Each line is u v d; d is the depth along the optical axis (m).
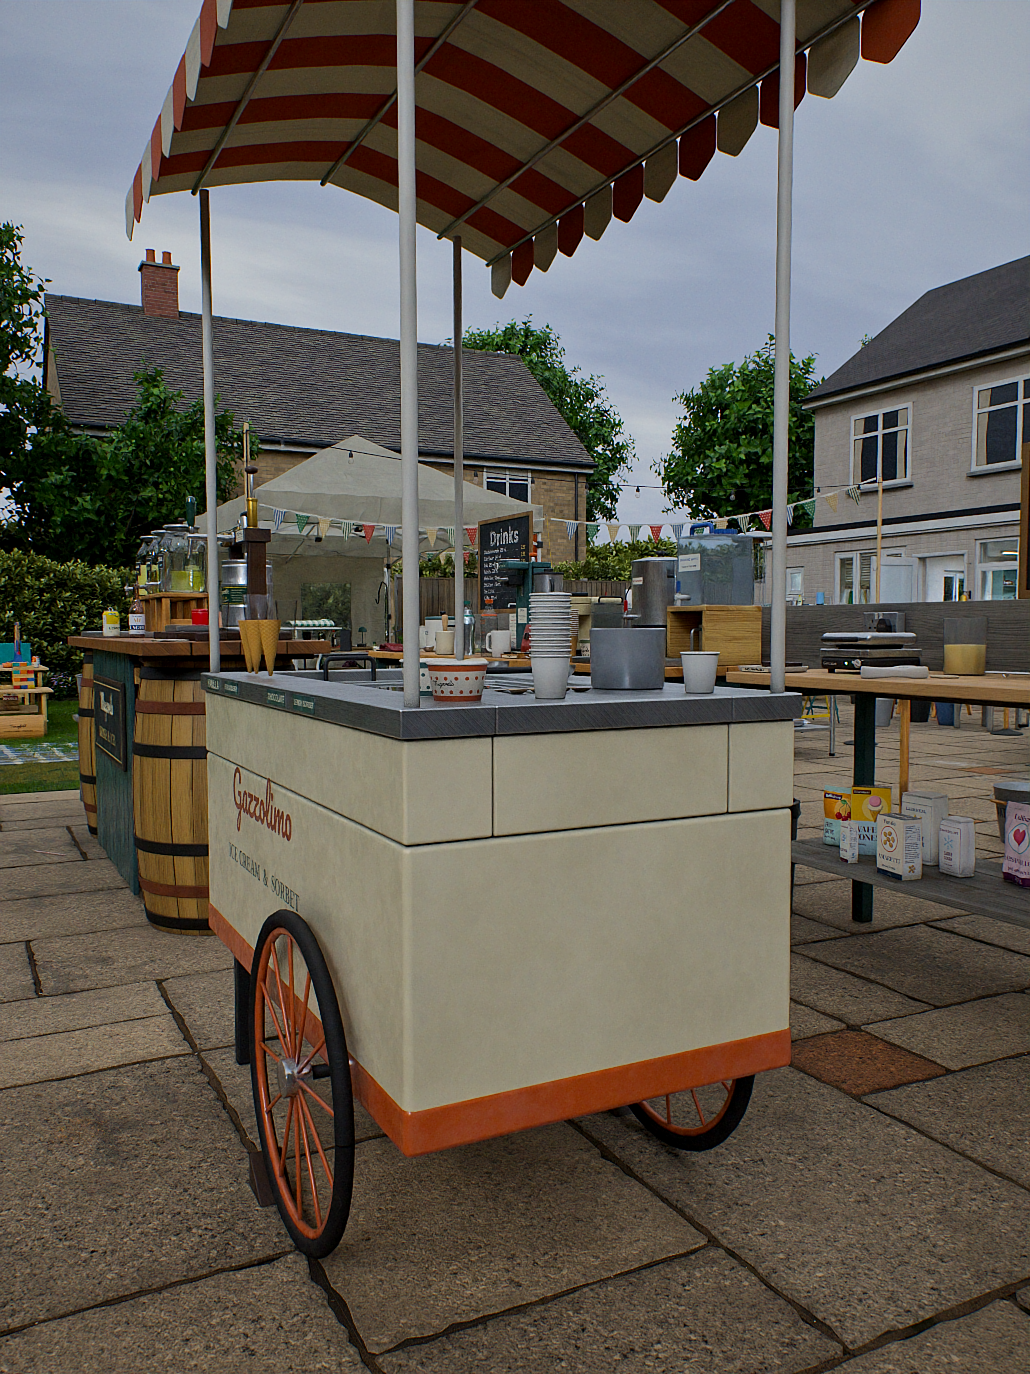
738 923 1.666
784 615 1.689
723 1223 1.830
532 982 1.503
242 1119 2.219
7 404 17.879
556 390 29.504
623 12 1.863
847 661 3.246
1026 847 2.888
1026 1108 2.269
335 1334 1.552
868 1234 1.801
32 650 14.861
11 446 19.174
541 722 1.479
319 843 1.738
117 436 17.399
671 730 1.590
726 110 2.009
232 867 2.301
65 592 15.170
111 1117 2.234
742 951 1.672
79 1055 2.556
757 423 21.778
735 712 1.633
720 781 1.636
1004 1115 2.236
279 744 1.937
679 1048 1.626
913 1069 2.462
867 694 3.619
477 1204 1.892
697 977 1.635
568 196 2.464
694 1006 1.635
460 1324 1.578
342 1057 1.553
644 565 4.284
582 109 2.150
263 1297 1.637
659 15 1.848
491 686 2.366
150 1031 2.702
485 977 1.469
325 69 2.068
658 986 1.602
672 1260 1.727
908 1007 2.858
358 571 15.253
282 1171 1.861
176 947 3.406
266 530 3.707
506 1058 1.490
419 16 1.938
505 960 1.482
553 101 2.150
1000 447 16.659
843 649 3.261
